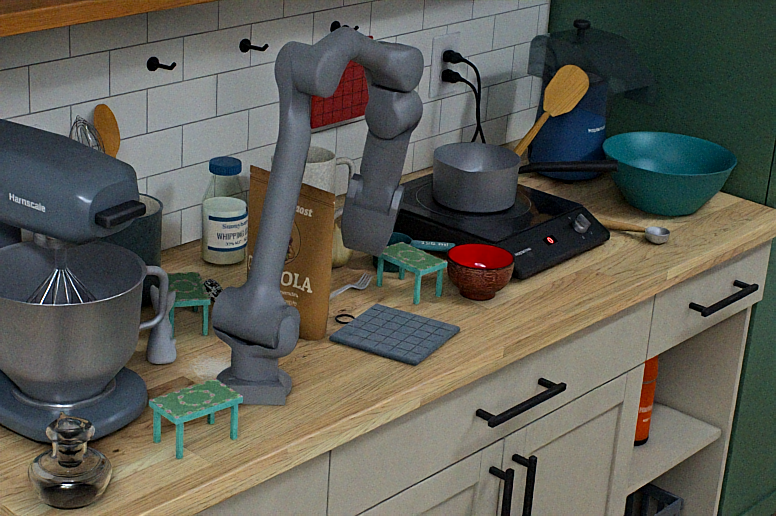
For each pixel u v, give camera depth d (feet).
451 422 7.540
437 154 8.940
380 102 7.330
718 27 9.690
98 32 7.628
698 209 9.587
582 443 8.681
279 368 7.072
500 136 10.512
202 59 8.211
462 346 7.525
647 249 8.895
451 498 7.803
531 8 10.335
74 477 5.877
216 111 8.406
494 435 7.883
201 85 8.263
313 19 8.766
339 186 9.384
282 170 6.706
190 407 6.346
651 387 9.816
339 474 6.967
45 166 6.100
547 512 8.614
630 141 9.828
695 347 10.253
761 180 9.746
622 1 10.132
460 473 7.747
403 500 7.429
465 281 7.950
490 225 8.566
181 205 8.420
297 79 6.640
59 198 6.017
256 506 6.581
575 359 8.279
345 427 6.771
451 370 7.277
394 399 6.989
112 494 6.062
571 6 10.420
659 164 9.875
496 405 7.810
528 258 8.379
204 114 8.344
